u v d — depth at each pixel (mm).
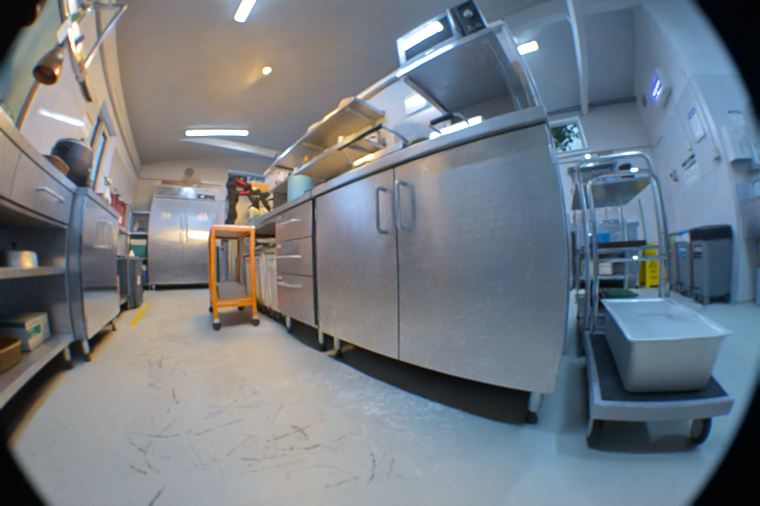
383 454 474
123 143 2086
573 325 1214
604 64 1585
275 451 460
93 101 872
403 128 1620
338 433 566
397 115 1667
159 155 3465
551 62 2043
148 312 1733
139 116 2102
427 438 525
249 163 5333
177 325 1487
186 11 1018
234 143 4075
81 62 338
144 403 492
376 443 521
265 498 296
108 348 778
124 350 828
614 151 2235
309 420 624
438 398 735
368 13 1752
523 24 1540
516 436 451
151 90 1782
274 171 3498
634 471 142
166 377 714
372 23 1923
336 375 964
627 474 149
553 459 318
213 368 905
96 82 840
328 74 2852
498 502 257
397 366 1046
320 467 421
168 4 831
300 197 1290
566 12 1124
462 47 767
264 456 433
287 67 2470
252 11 1372
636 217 2067
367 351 1259
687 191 1010
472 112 1225
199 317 1822
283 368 1008
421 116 1499
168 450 341
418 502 306
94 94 843
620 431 281
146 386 596
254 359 1080
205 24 1287
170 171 3942
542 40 1780
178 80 1888
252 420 583
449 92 1118
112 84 1110
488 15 1699
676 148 1046
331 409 696
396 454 471
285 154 2375
